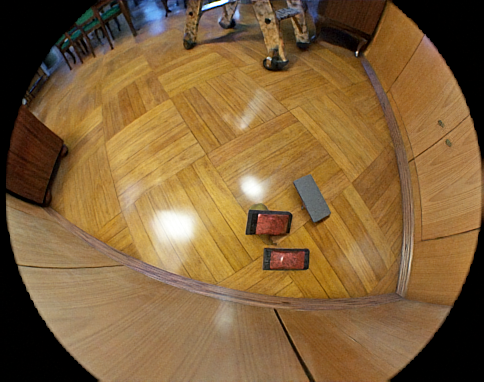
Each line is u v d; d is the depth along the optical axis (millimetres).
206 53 830
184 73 765
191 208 550
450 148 278
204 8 595
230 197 561
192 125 649
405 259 453
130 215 541
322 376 111
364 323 264
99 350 78
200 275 487
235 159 602
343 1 483
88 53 1206
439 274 252
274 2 1407
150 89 737
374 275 469
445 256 252
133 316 191
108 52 1038
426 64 289
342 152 615
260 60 795
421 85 376
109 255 445
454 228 241
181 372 106
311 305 421
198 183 576
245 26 987
